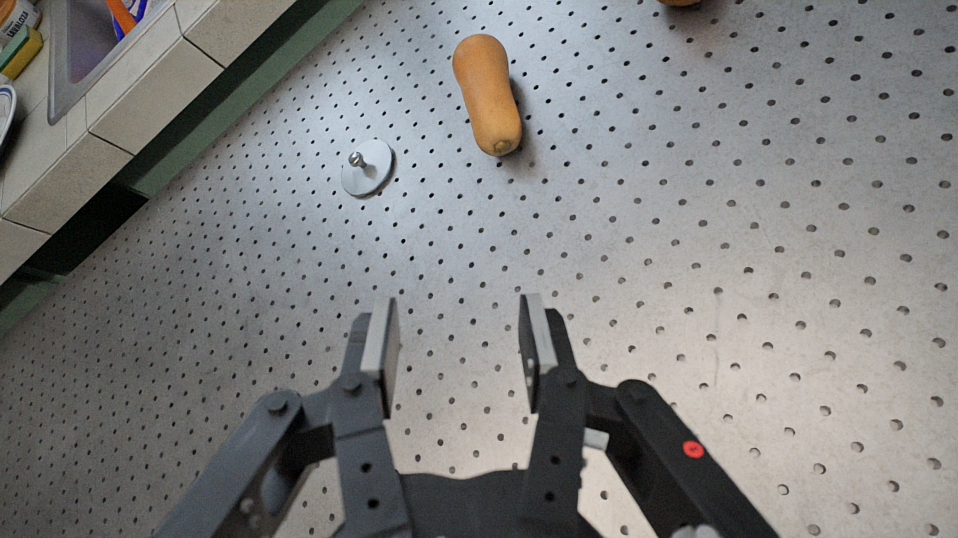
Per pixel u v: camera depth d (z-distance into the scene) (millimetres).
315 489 472
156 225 758
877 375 315
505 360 430
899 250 331
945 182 335
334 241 574
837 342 330
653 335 383
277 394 135
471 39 500
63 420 695
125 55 747
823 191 364
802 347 337
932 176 337
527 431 401
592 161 458
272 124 710
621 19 501
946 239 322
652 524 129
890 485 304
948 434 291
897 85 366
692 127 426
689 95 437
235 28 705
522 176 487
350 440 117
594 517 359
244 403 551
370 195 573
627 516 350
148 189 861
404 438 448
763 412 335
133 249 764
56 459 671
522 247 460
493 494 113
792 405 329
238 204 682
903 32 376
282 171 662
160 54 693
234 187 700
